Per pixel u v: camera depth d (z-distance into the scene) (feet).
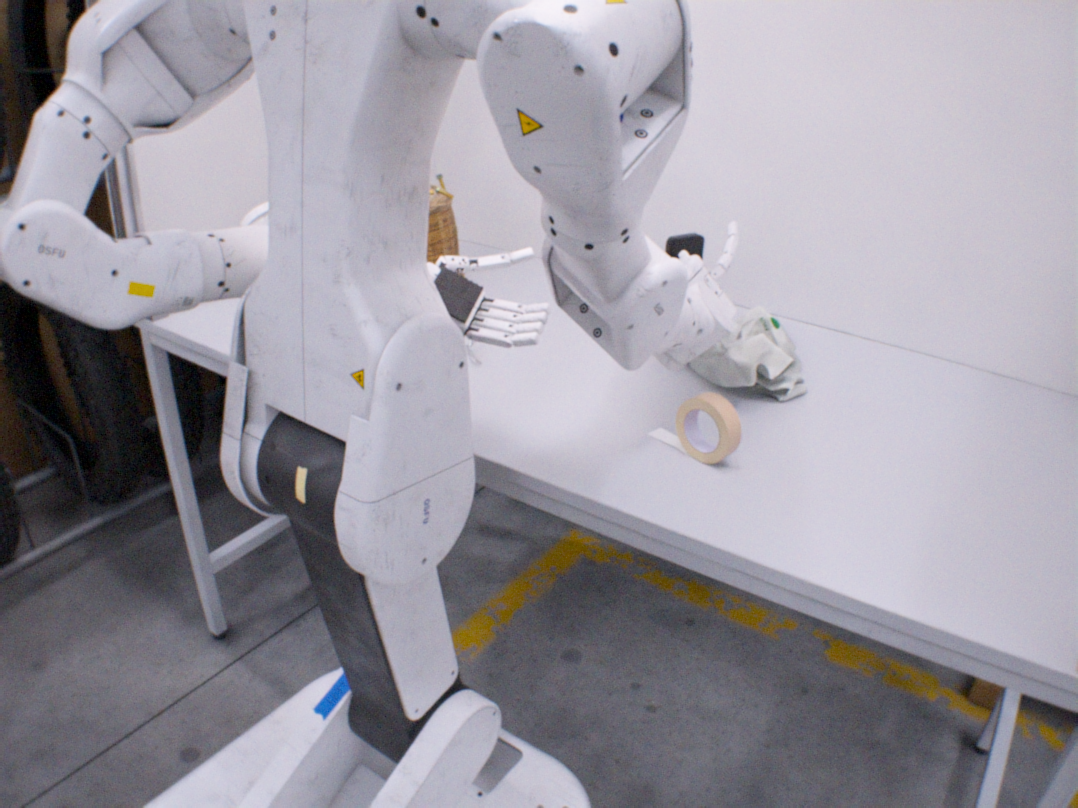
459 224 6.113
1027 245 3.987
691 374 4.210
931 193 4.185
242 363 2.648
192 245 2.647
